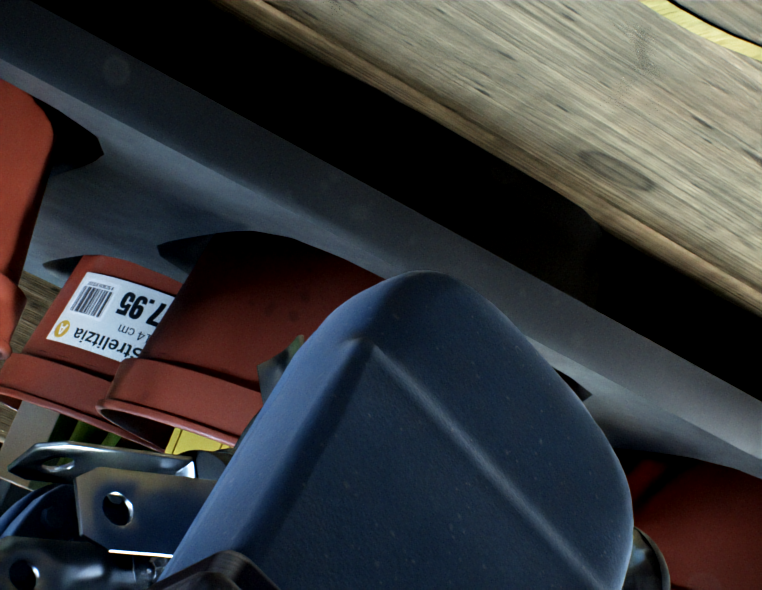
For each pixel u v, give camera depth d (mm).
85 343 594
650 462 558
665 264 523
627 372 464
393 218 429
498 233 477
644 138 425
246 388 449
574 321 455
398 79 454
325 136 470
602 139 437
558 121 437
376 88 468
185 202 455
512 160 483
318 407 126
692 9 343
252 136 411
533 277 449
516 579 133
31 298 962
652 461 557
